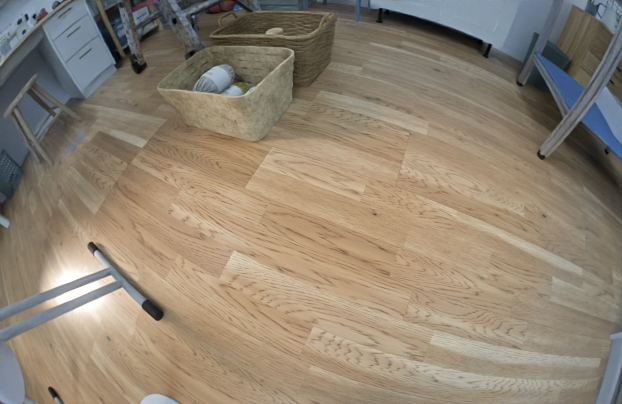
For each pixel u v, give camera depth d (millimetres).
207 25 1183
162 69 901
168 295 421
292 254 462
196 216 507
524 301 380
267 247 470
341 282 434
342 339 384
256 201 520
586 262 391
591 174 547
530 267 415
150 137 649
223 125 572
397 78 739
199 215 508
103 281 425
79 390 260
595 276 363
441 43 939
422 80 740
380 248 462
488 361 332
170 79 547
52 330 329
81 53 702
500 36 726
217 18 1248
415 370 346
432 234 471
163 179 562
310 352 374
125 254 462
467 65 834
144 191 547
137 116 720
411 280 429
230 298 422
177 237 483
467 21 763
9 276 375
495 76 812
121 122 719
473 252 446
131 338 367
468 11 717
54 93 874
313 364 363
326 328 395
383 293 421
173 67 891
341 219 494
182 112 585
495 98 717
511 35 877
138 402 292
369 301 415
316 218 497
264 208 511
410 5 838
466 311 390
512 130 630
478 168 550
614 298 302
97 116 784
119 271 441
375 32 958
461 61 849
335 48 855
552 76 478
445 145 587
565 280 382
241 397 329
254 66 629
